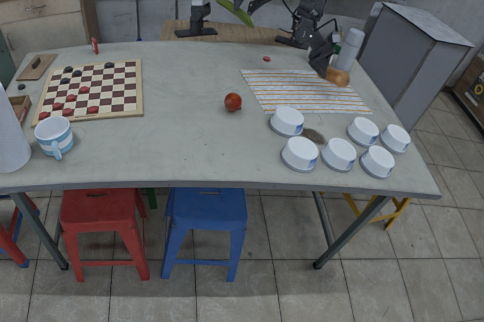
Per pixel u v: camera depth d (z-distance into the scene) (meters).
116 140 0.822
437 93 1.316
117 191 1.104
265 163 0.762
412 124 1.568
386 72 1.360
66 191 1.117
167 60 1.018
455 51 1.042
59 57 1.082
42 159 0.807
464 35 1.632
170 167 0.766
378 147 0.724
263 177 0.740
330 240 1.263
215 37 1.172
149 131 0.833
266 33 1.199
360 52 1.568
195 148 0.794
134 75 0.960
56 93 0.938
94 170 0.775
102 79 0.959
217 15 1.992
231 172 0.751
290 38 1.132
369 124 0.772
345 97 0.899
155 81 0.952
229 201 1.061
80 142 0.828
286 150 0.738
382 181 0.726
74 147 0.820
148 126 0.843
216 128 0.829
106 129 0.847
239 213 1.036
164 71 0.981
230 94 0.801
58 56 1.087
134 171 0.765
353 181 0.727
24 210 1.001
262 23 2.008
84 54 1.077
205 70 0.977
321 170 0.747
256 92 0.903
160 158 0.782
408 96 1.334
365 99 0.904
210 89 0.920
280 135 0.809
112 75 0.967
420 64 1.122
